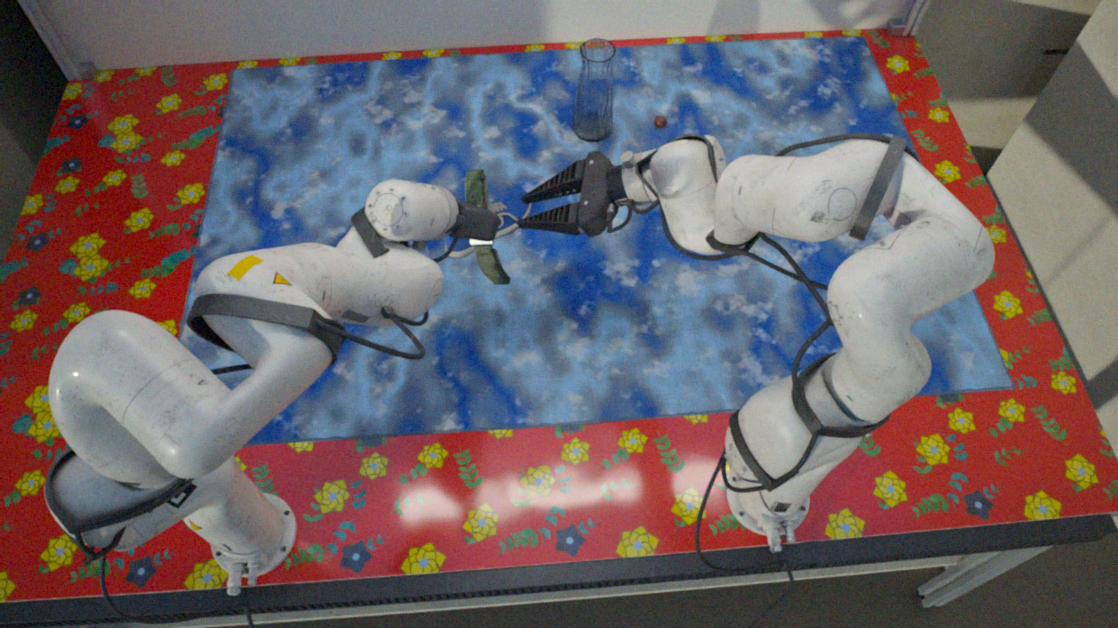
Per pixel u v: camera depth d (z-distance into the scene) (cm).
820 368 88.0
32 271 145.1
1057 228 210.6
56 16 161.7
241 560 113.0
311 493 122.9
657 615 184.7
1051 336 138.3
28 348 136.4
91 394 69.0
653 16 174.7
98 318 69.2
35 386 132.5
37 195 154.9
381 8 167.4
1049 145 211.2
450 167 158.5
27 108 219.7
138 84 171.6
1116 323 191.5
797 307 141.2
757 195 82.9
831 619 184.1
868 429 85.6
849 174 77.3
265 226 150.5
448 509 121.7
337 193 154.9
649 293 142.6
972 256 73.5
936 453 126.7
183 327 138.6
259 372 70.2
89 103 168.5
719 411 130.4
